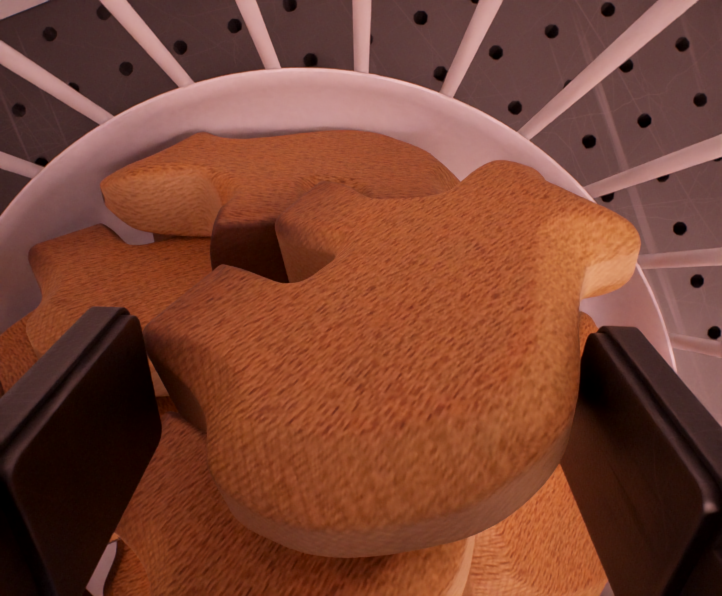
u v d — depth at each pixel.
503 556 0.132
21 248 0.194
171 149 0.170
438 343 0.085
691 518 0.061
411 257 0.106
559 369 0.082
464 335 0.086
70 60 0.226
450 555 0.092
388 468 0.073
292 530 0.074
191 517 0.103
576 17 0.224
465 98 0.226
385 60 0.225
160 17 0.225
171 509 0.106
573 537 0.147
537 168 0.185
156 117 0.184
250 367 0.087
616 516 0.079
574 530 0.148
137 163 0.163
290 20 0.224
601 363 0.086
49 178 0.180
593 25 0.224
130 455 0.091
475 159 0.202
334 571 0.089
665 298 0.233
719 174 0.228
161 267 0.162
